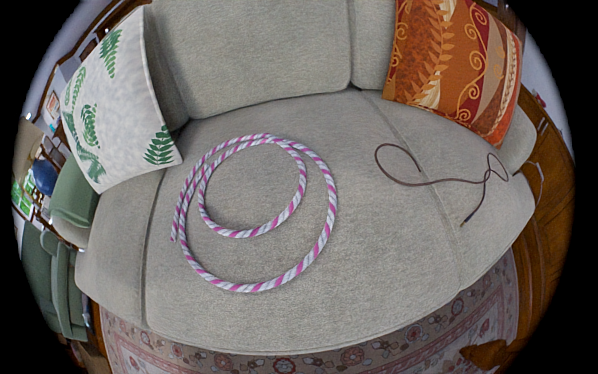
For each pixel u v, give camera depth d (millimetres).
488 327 239
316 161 306
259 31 287
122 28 117
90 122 186
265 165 332
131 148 279
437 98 297
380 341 433
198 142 411
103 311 464
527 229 350
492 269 419
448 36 169
